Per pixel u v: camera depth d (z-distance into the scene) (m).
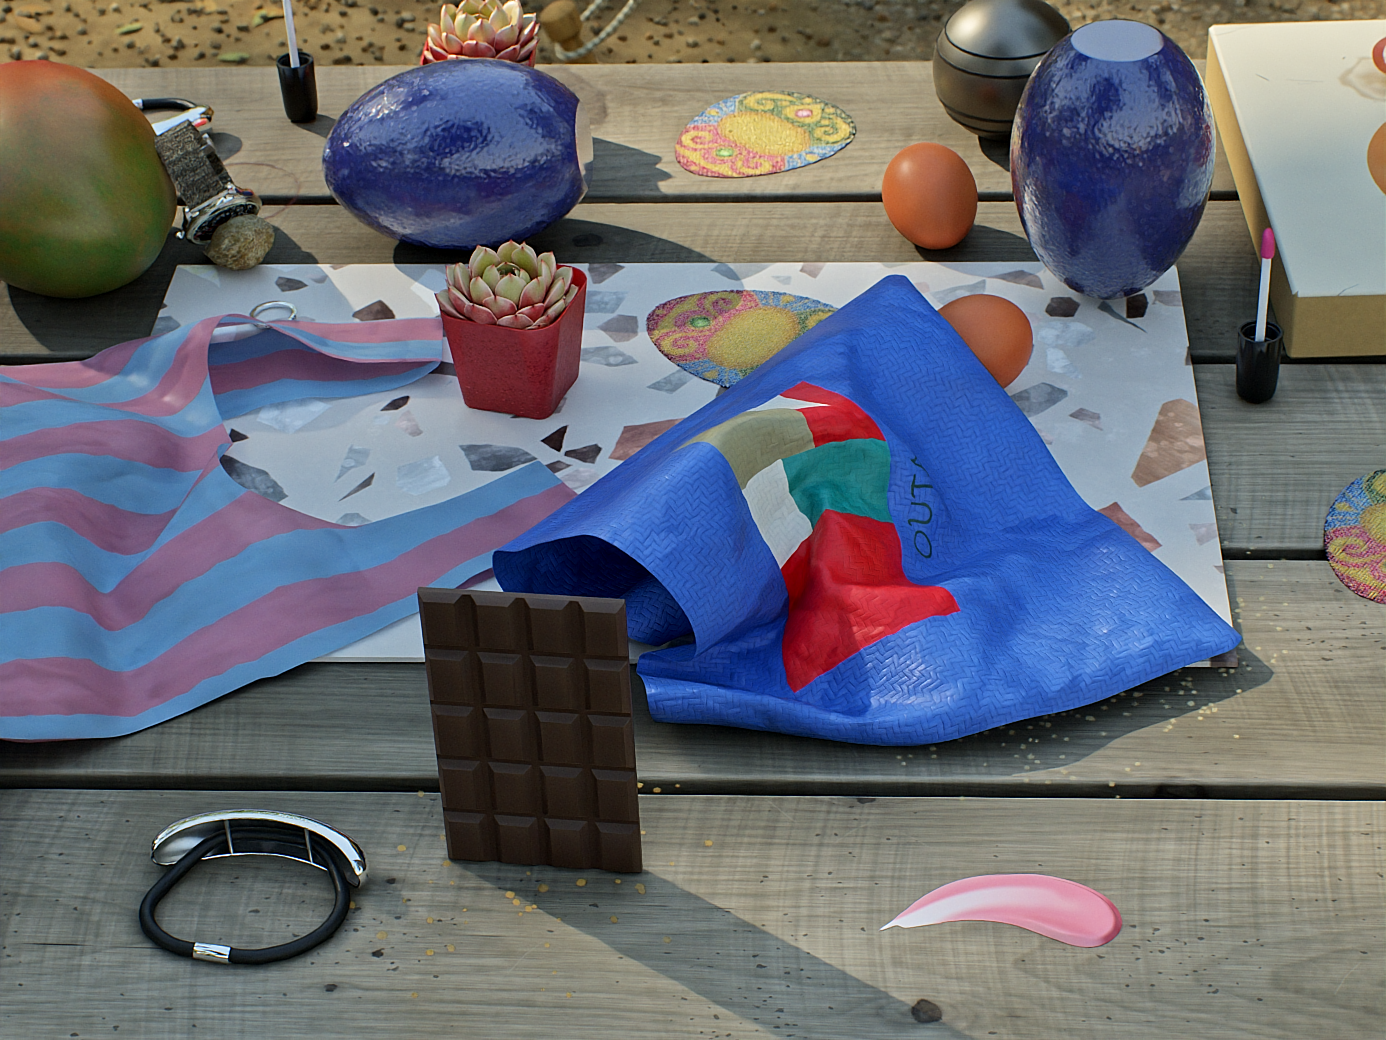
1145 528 1.166
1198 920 0.989
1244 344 1.225
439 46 1.431
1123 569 1.125
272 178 1.437
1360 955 0.972
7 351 1.315
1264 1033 0.945
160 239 1.311
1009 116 1.402
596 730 0.978
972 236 1.365
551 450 1.227
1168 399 1.241
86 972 0.988
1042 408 1.239
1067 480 1.185
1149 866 1.011
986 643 1.076
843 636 1.077
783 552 1.107
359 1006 0.970
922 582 1.109
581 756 0.990
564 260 1.362
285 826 1.034
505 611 0.954
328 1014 0.968
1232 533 1.167
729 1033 0.954
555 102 1.324
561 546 1.151
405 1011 0.968
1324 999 0.956
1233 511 1.180
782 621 1.111
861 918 0.996
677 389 1.262
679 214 1.393
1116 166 1.226
